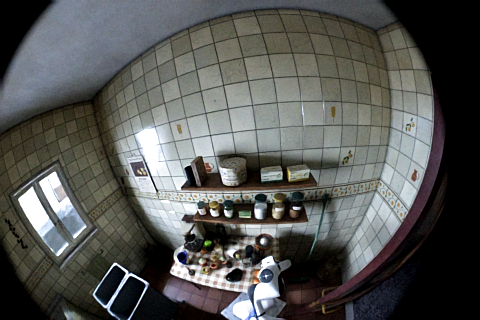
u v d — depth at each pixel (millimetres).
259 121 752
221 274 879
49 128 560
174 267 980
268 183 723
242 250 1074
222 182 841
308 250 1113
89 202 1040
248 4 375
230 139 851
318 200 842
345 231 874
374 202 616
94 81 725
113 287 689
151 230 1803
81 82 593
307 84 570
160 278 1407
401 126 266
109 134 1179
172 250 1927
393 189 383
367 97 426
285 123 710
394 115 318
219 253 1089
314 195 837
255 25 487
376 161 548
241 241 1173
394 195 363
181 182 1128
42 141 490
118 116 1034
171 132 947
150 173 1204
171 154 1032
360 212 744
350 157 636
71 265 531
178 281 1372
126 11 234
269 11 408
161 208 1405
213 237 1164
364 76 374
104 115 1090
